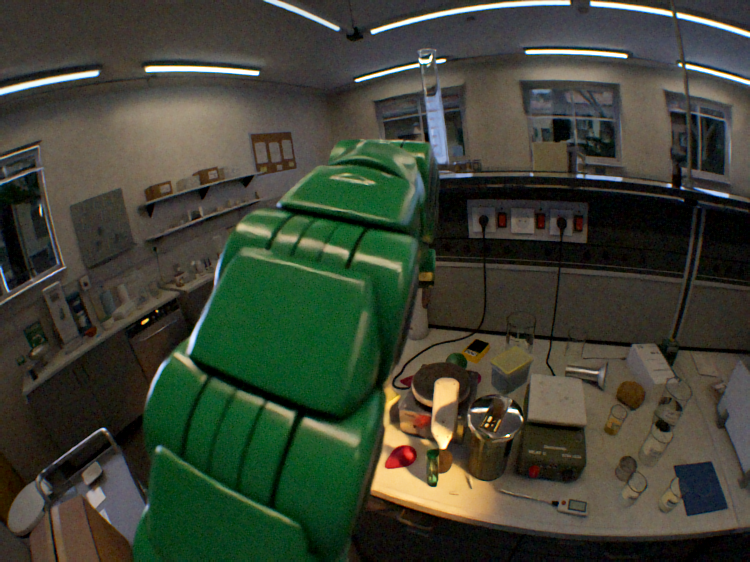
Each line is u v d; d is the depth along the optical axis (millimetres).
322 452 95
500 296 1085
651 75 2359
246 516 85
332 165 202
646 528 337
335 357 109
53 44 765
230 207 3348
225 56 2287
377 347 119
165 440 97
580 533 410
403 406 768
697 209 567
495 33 2520
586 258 862
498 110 3901
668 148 2678
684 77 459
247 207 3778
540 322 1041
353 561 1140
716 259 567
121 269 2324
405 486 644
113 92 1883
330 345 111
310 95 4666
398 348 139
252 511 86
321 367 107
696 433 451
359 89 4760
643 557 375
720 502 259
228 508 86
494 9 1941
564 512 464
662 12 715
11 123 1017
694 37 1098
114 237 2234
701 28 902
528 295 1027
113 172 2123
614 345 906
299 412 106
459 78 3947
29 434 1342
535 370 914
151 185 2550
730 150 1958
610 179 727
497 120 3979
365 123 5005
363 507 101
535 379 734
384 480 669
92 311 2080
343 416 105
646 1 737
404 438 784
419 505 593
